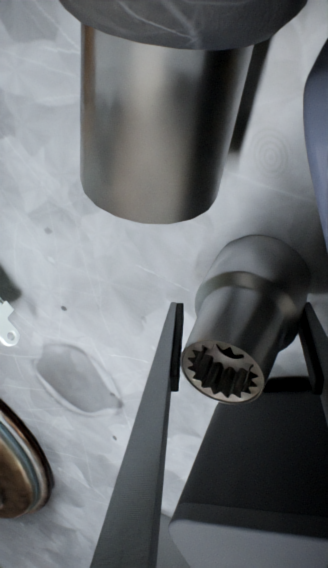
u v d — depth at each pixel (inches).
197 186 4.31
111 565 3.15
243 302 5.02
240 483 5.72
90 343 8.24
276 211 5.56
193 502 5.78
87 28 3.65
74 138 6.07
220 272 5.37
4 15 5.51
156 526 3.59
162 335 5.27
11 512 12.34
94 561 3.18
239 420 6.57
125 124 3.85
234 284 5.24
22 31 5.54
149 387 4.58
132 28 3.13
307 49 4.52
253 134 5.17
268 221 5.67
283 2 3.15
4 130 6.43
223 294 5.19
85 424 9.75
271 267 5.31
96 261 7.11
